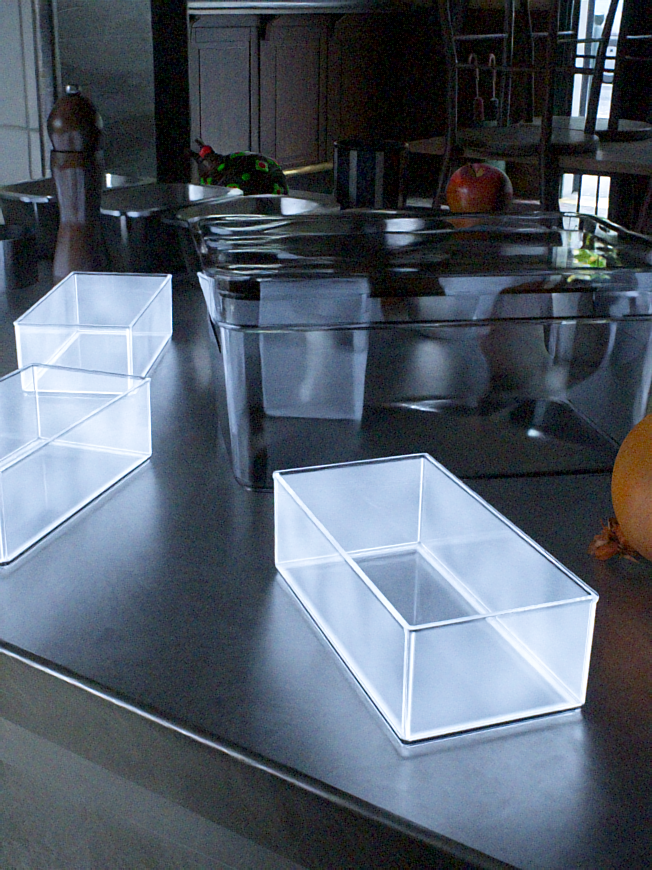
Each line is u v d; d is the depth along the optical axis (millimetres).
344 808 406
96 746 475
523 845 385
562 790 412
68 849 579
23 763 526
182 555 577
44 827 585
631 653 498
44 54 1298
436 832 390
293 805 419
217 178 1340
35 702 491
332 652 495
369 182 1393
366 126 7406
